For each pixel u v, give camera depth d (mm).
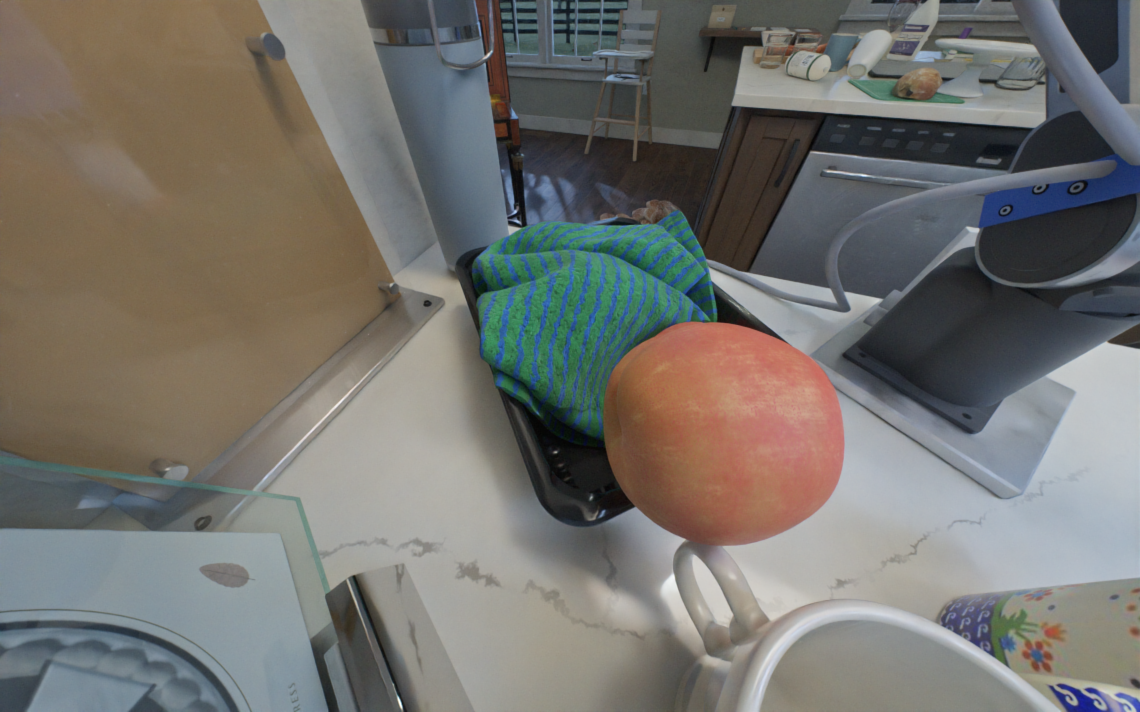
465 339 310
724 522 95
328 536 200
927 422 232
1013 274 184
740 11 2654
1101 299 172
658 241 250
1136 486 214
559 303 193
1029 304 188
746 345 101
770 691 148
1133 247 147
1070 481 216
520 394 184
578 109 3578
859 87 1016
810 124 1004
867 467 224
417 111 249
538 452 166
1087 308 175
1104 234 152
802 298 323
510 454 233
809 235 1217
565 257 216
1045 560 187
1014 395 246
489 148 288
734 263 1397
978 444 221
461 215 310
